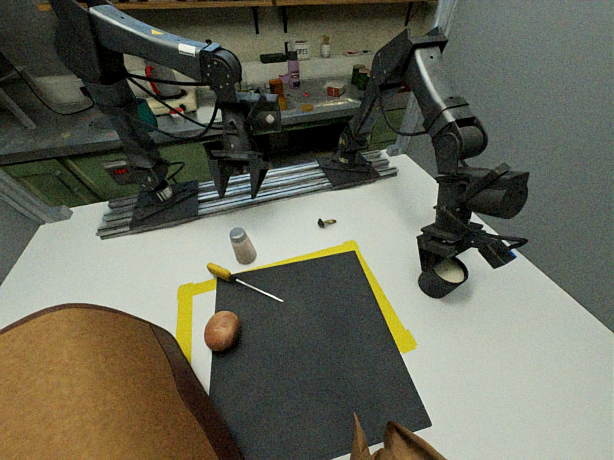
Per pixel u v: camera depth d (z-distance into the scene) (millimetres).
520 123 544
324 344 462
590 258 484
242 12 1267
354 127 651
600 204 451
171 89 1118
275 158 1583
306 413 389
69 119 1124
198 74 409
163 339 372
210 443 273
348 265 589
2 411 192
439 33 406
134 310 511
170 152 1119
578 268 507
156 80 479
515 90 538
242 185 811
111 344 266
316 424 380
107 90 434
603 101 415
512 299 528
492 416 387
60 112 1182
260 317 499
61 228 678
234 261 599
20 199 616
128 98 478
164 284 554
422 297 531
